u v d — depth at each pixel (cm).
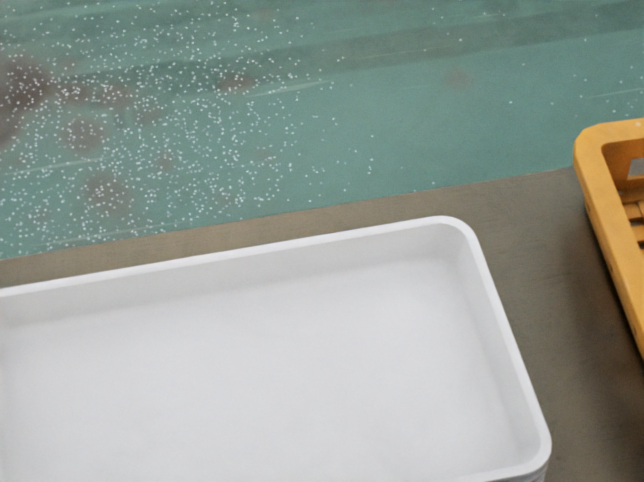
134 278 146.1
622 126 155.7
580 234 157.7
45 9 293.0
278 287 149.2
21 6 293.3
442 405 142.2
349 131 276.9
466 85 283.7
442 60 287.2
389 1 295.7
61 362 144.1
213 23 291.6
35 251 260.6
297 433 140.2
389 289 149.5
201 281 147.6
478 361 144.9
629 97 282.7
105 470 137.7
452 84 283.8
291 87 282.7
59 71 284.0
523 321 151.5
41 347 145.0
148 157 272.7
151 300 147.4
